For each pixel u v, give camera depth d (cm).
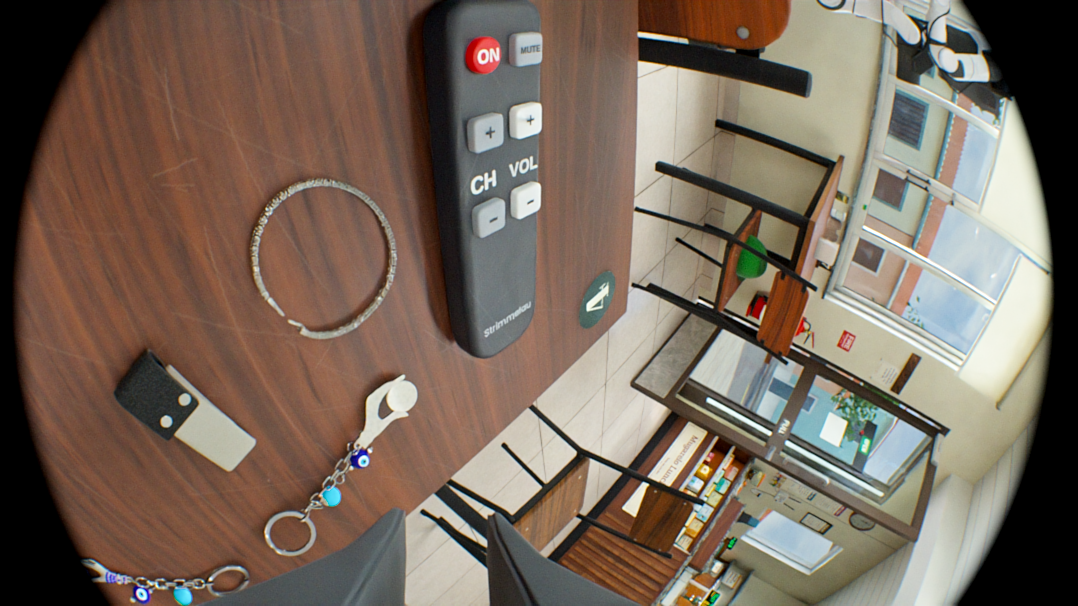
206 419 14.1
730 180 262.9
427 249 20.5
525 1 16.1
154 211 10.6
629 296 234.1
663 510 138.5
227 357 14.6
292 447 18.5
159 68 8.8
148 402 11.5
